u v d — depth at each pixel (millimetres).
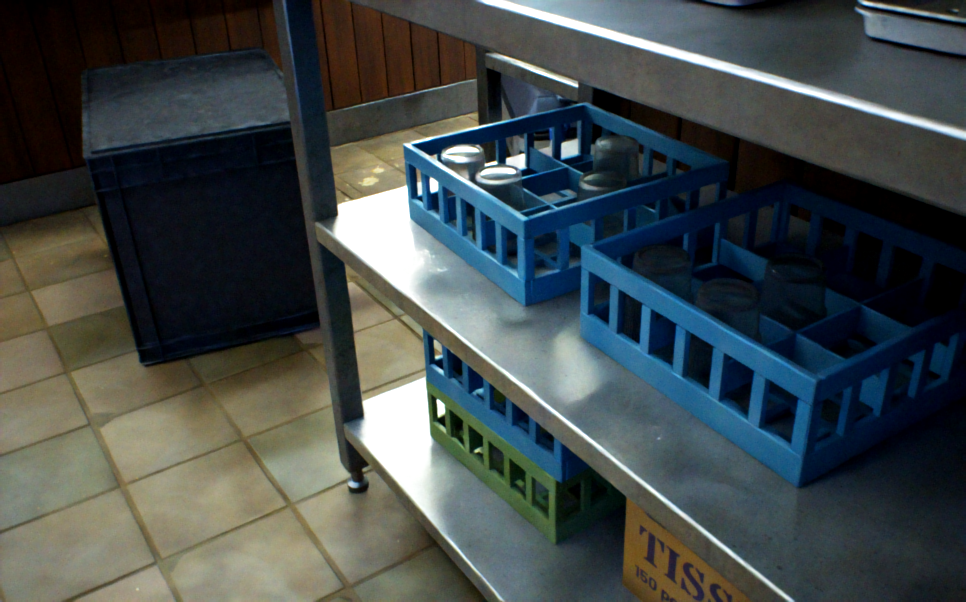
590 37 602
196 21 2407
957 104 438
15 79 2229
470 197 1006
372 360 1739
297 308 1817
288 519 1370
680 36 569
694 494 708
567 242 959
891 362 707
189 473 1471
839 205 928
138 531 1360
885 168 446
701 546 681
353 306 1921
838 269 937
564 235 953
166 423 1590
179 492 1432
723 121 526
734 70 508
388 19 2708
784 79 485
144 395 1666
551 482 1067
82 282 2062
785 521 679
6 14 2164
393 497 1403
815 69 497
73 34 2260
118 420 1603
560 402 819
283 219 1721
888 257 897
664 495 709
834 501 696
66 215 2394
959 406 792
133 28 2330
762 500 700
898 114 433
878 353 691
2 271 2125
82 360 1777
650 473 731
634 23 603
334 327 1259
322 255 1202
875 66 497
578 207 947
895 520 676
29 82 2248
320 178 1156
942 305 939
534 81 1610
